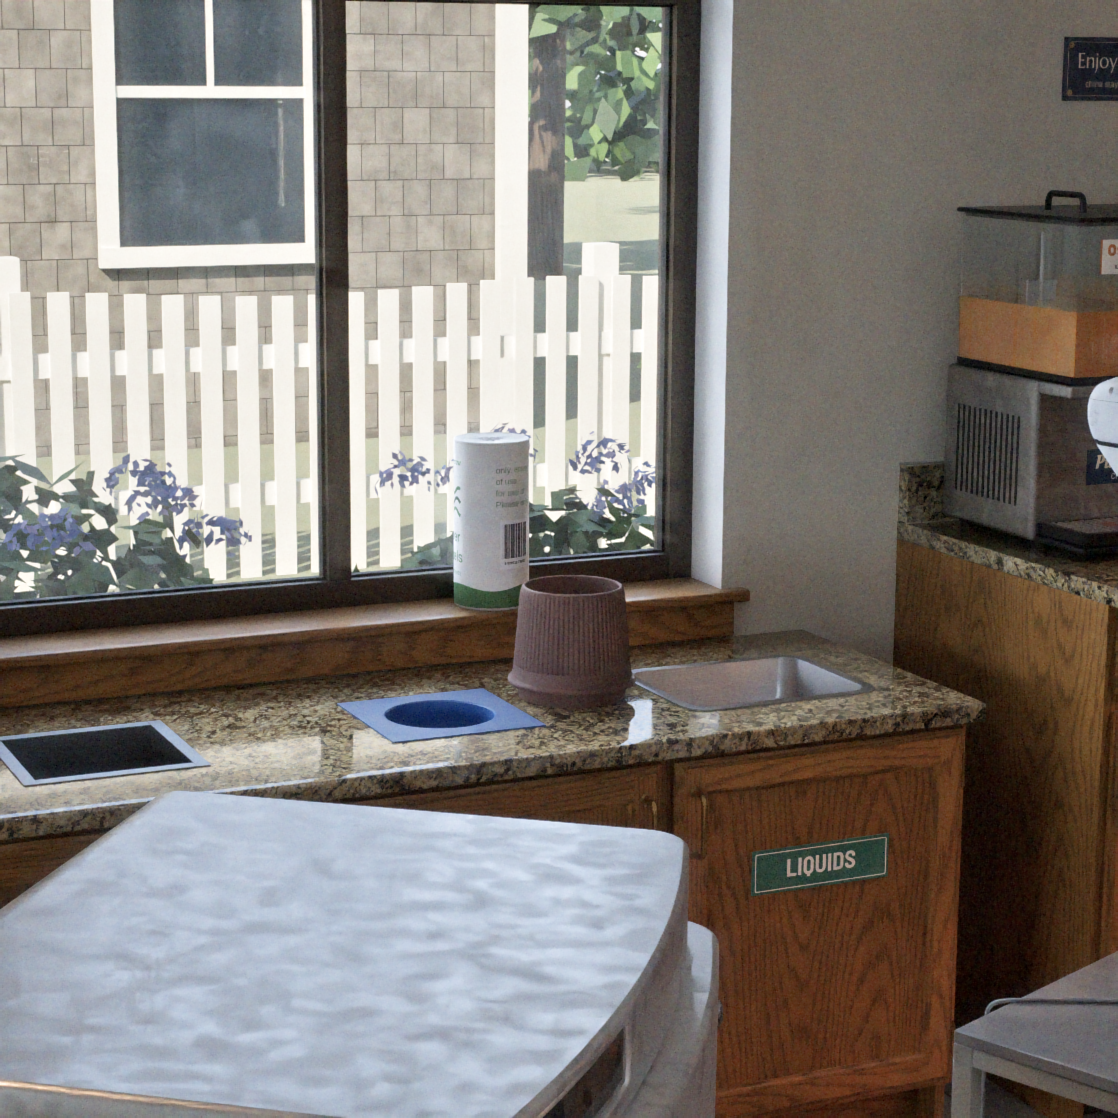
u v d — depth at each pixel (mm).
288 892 2169
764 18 4058
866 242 4216
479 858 2270
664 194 4195
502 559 4016
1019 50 4275
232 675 3862
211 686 3851
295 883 2194
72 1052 1810
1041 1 4276
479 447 3980
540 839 2329
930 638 4275
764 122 4093
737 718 3700
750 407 4180
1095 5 4324
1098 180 4393
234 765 3430
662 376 4254
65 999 1913
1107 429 2711
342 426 3998
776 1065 3785
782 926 3744
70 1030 1851
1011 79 4279
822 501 4273
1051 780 3979
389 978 1966
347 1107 1720
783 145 4116
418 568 4128
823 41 4112
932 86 4215
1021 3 4260
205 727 3629
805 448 4239
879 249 4230
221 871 2224
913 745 3775
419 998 1925
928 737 3789
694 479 4280
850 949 3804
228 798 2447
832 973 3798
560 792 3532
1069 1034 2900
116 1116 1738
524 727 3634
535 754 3496
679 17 4115
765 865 3707
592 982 1963
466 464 3997
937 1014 3888
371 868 2238
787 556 4264
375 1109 1717
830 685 3979
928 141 4232
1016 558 4022
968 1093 2910
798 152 4130
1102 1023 2934
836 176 4169
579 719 3688
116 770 3626
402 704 3763
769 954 3743
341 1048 1824
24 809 3219
